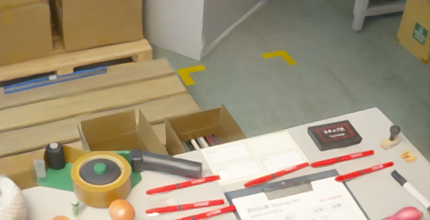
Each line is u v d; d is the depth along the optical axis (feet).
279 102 8.700
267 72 9.263
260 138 3.956
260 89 8.913
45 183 3.509
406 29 9.969
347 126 4.034
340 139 3.925
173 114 7.811
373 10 10.218
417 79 9.409
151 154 3.587
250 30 10.197
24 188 4.912
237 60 9.465
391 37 10.372
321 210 3.479
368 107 8.746
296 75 9.253
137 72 8.480
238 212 3.437
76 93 8.092
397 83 9.279
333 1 11.250
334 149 3.922
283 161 3.797
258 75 9.186
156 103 7.965
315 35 10.219
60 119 8.104
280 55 9.652
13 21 7.943
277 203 3.505
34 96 7.920
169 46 9.520
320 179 3.684
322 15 10.787
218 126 6.943
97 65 9.137
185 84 8.893
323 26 10.479
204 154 3.805
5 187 3.111
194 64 9.306
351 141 3.925
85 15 8.406
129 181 3.428
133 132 6.681
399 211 3.411
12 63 8.378
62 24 8.364
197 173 3.529
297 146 3.917
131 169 3.655
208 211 3.387
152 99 8.084
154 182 3.592
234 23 10.171
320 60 9.625
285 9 10.858
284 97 8.799
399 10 10.481
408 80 9.367
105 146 6.633
